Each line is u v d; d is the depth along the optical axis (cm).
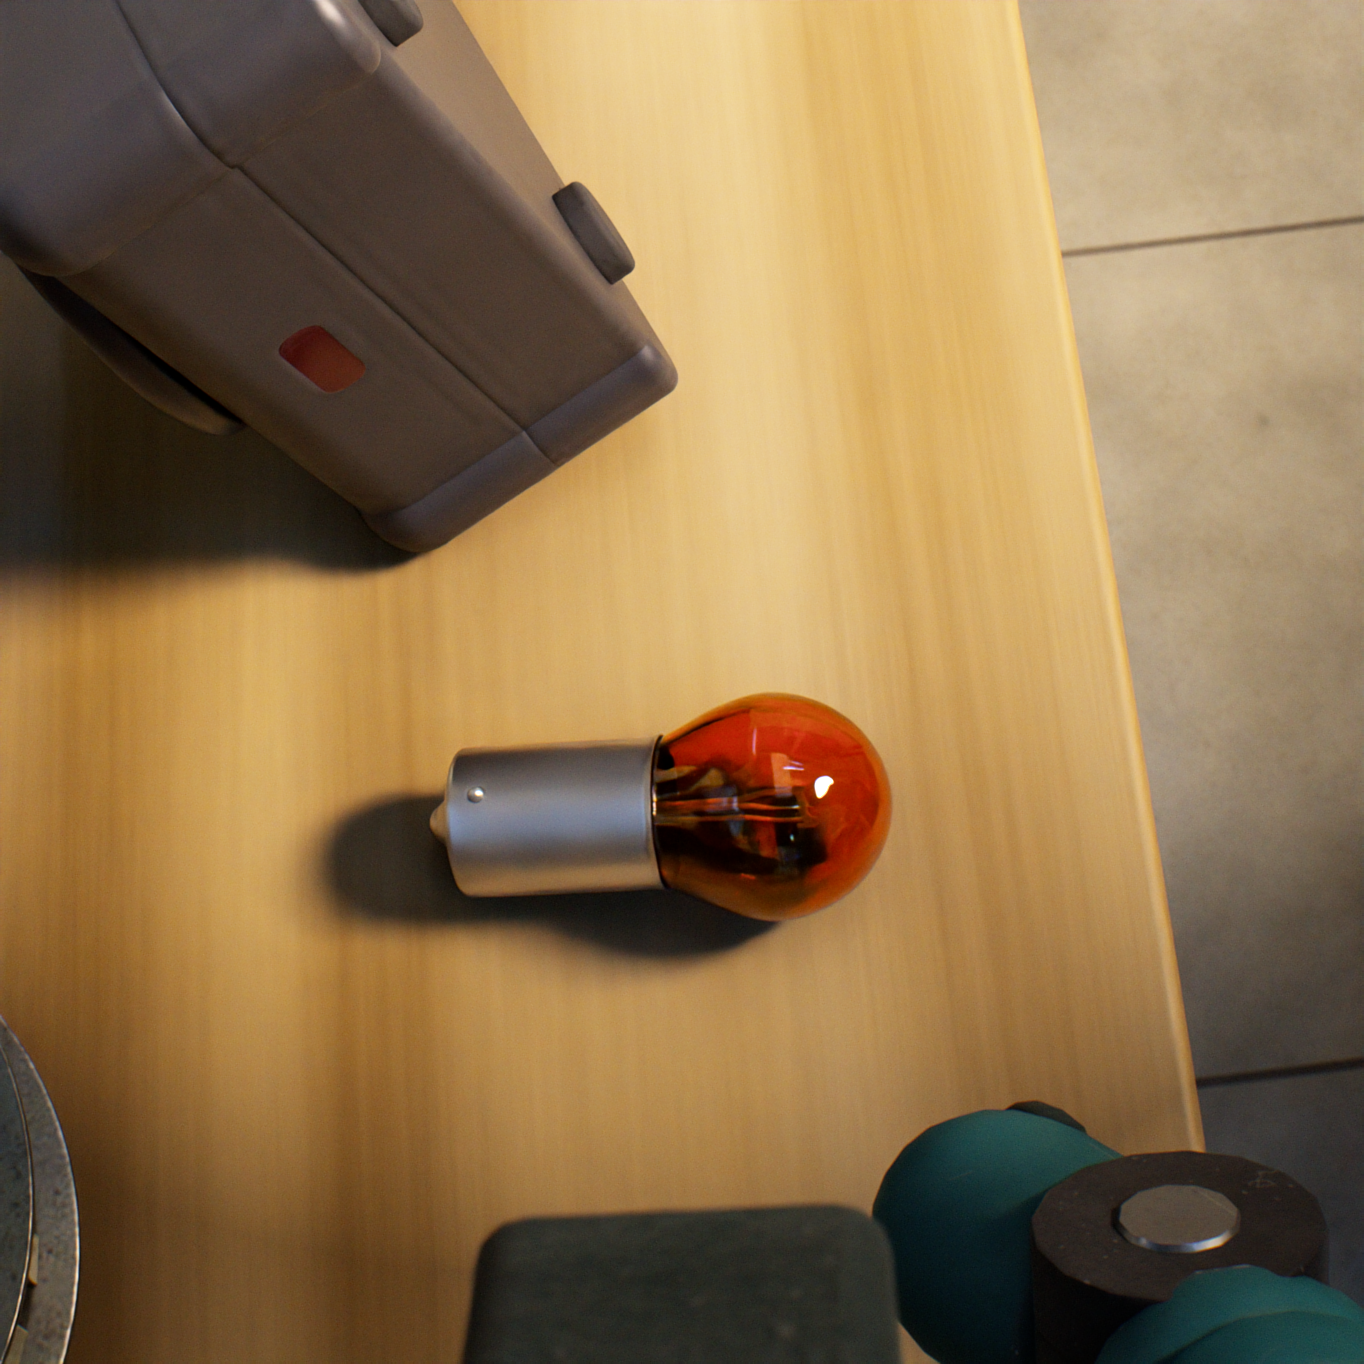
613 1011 31.3
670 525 34.2
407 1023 31.4
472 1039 31.3
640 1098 30.7
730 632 33.4
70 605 34.5
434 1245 30.1
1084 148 122.9
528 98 37.6
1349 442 114.5
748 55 37.5
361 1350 29.6
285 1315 29.9
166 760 33.4
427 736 33.2
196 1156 30.9
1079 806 31.9
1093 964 30.9
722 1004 31.2
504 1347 9.5
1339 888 105.2
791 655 33.2
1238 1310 19.3
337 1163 30.7
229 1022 31.6
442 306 30.6
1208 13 125.8
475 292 30.7
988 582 33.4
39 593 34.6
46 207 26.4
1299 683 109.5
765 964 31.3
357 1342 29.7
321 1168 30.7
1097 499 33.8
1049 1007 30.7
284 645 34.0
